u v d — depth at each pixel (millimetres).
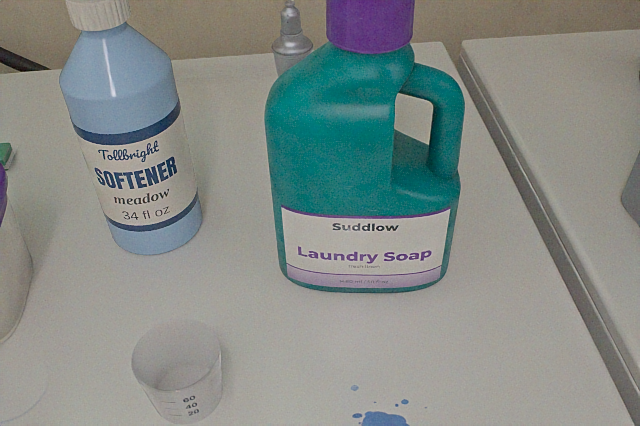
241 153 688
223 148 695
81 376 483
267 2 924
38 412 461
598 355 486
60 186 654
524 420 447
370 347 497
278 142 442
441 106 441
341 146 429
